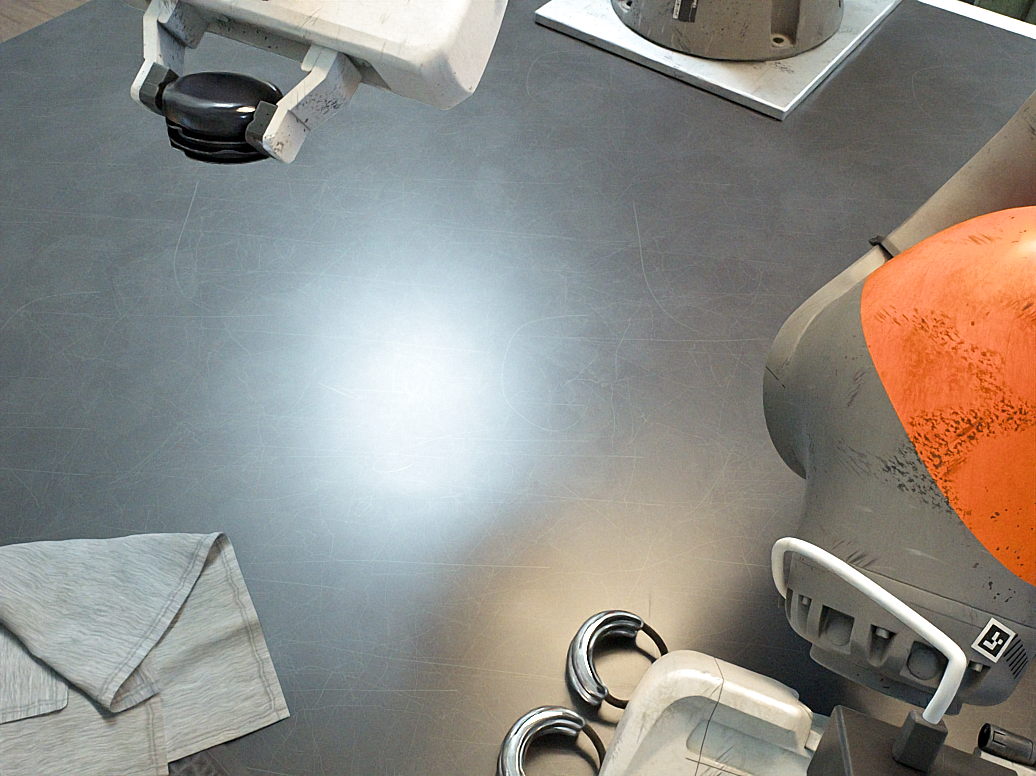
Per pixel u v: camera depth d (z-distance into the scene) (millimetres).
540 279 733
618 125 864
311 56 382
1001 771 329
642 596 560
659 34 921
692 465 622
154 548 564
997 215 379
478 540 583
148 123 856
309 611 551
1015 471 349
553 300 718
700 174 819
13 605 520
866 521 375
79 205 782
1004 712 518
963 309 360
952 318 362
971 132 864
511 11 991
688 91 900
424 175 813
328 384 662
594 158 832
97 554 553
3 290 717
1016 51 954
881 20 984
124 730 492
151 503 597
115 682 496
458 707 516
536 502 602
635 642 542
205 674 525
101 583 541
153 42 409
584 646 512
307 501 600
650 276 736
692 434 638
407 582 564
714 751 398
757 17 887
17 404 647
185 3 413
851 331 396
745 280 735
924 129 866
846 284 469
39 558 549
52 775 472
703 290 727
